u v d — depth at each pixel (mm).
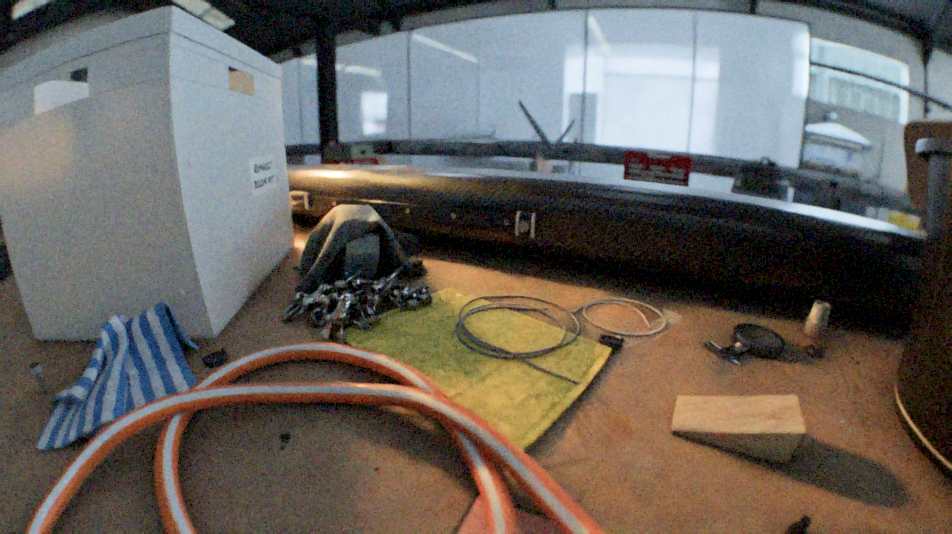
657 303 490
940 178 167
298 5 3248
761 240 430
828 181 2557
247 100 480
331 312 457
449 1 8158
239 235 467
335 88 3984
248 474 215
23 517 113
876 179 5087
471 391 311
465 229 644
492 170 722
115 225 312
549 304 488
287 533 178
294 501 201
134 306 346
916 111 4126
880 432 209
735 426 235
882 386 265
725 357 352
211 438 241
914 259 317
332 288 464
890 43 3993
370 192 719
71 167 276
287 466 227
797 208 451
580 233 551
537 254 611
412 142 4521
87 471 166
